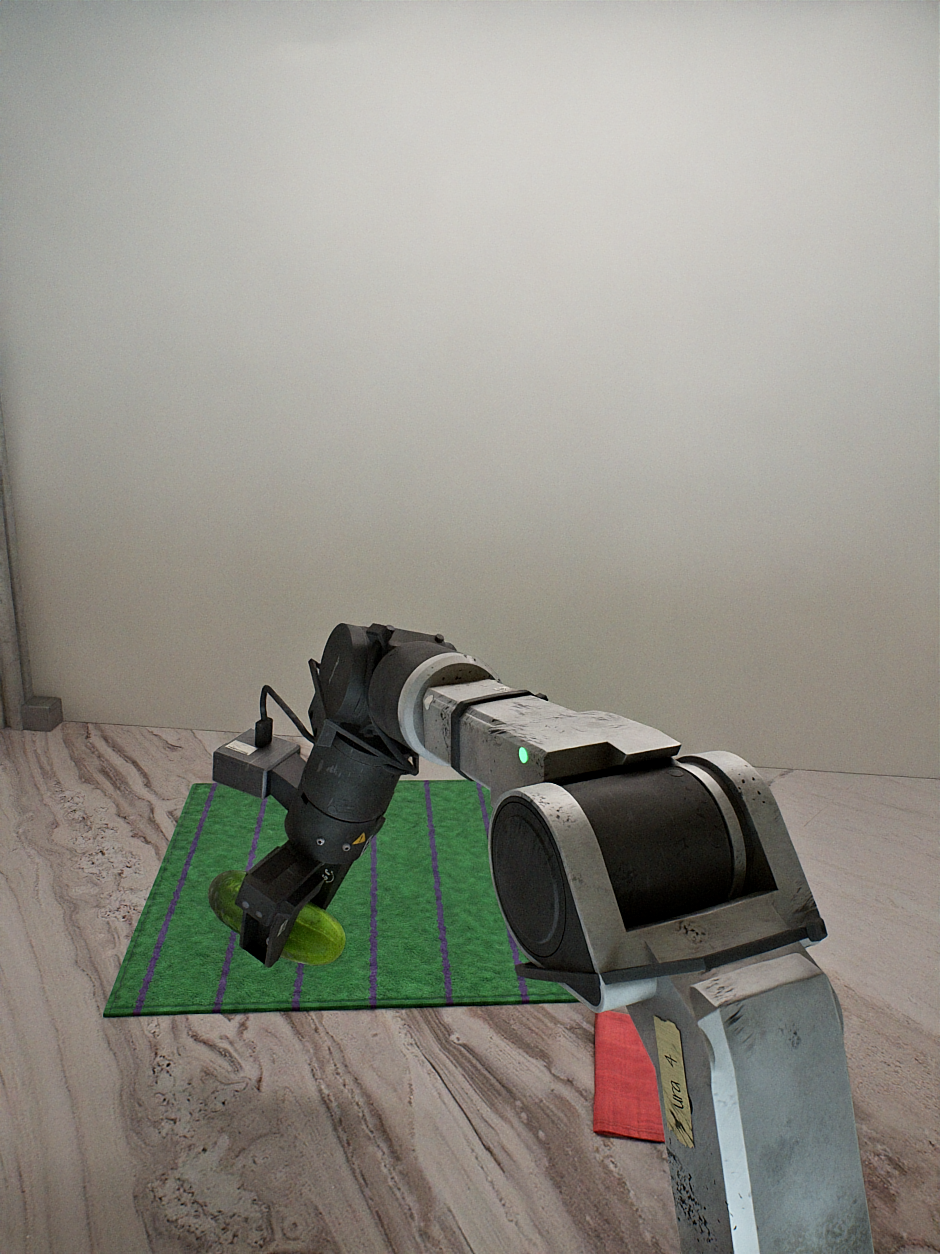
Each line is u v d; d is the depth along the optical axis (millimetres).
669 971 288
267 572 1235
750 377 1116
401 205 1091
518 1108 699
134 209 1116
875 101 1023
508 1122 687
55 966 832
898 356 1097
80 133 1096
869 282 1076
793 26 1008
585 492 1172
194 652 1277
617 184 1067
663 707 1247
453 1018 787
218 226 1114
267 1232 598
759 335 1102
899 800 1184
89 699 1311
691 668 1228
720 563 1184
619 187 1067
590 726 383
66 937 870
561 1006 805
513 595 1218
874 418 1119
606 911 305
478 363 1136
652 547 1185
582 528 1185
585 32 1025
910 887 998
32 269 1146
